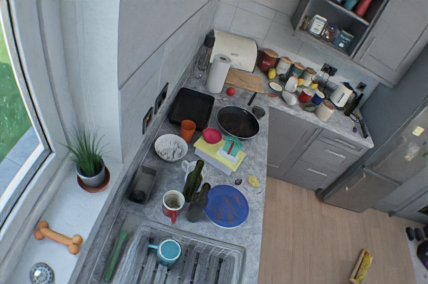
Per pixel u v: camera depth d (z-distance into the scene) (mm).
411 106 1357
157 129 1107
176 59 1029
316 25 1485
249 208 986
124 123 646
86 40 440
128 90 588
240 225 921
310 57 1862
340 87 1751
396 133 1470
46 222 532
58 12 384
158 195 908
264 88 1683
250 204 1001
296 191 2311
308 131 1737
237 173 1095
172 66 1003
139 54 587
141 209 847
